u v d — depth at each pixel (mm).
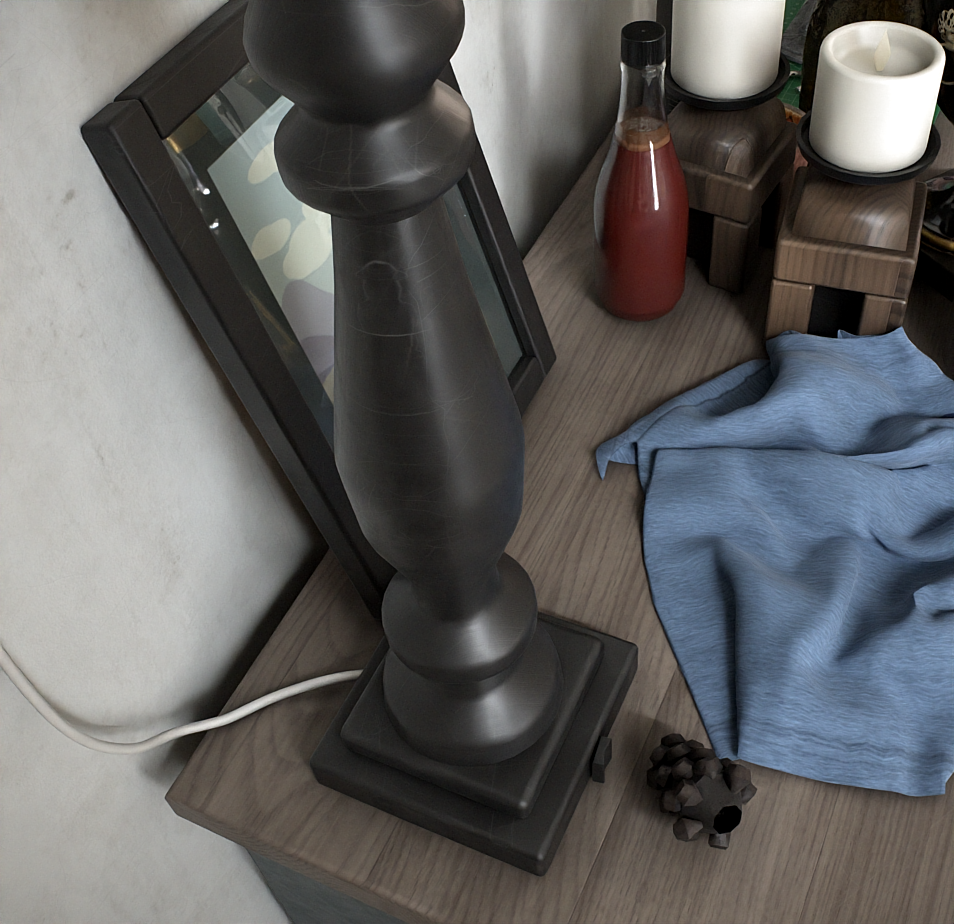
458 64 747
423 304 361
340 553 621
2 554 486
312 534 746
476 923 543
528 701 545
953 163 894
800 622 601
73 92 448
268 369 539
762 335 786
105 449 530
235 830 590
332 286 590
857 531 649
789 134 778
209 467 615
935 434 654
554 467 726
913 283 806
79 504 524
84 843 602
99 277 494
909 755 568
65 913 603
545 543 688
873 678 591
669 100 898
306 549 745
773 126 765
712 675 615
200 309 510
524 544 689
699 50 702
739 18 677
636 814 571
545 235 881
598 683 593
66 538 522
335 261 363
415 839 574
